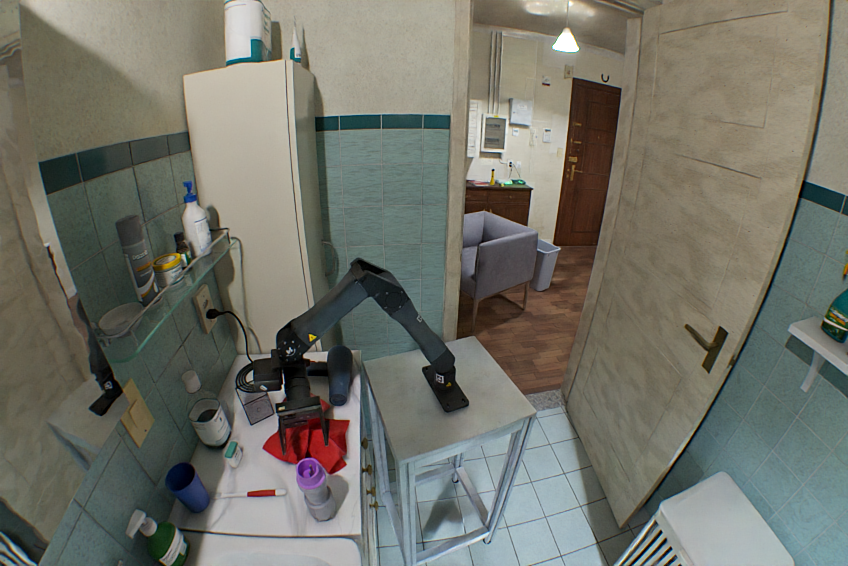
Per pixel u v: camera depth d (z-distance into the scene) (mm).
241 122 757
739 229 756
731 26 643
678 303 1036
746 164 700
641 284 1264
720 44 701
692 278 965
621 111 1352
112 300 472
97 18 347
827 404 558
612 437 1421
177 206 710
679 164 997
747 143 685
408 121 1129
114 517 379
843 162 495
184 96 703
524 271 2773
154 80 563
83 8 307
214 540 514
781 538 613
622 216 1389
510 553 1208
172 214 688
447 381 911
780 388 725
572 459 1631
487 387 958
